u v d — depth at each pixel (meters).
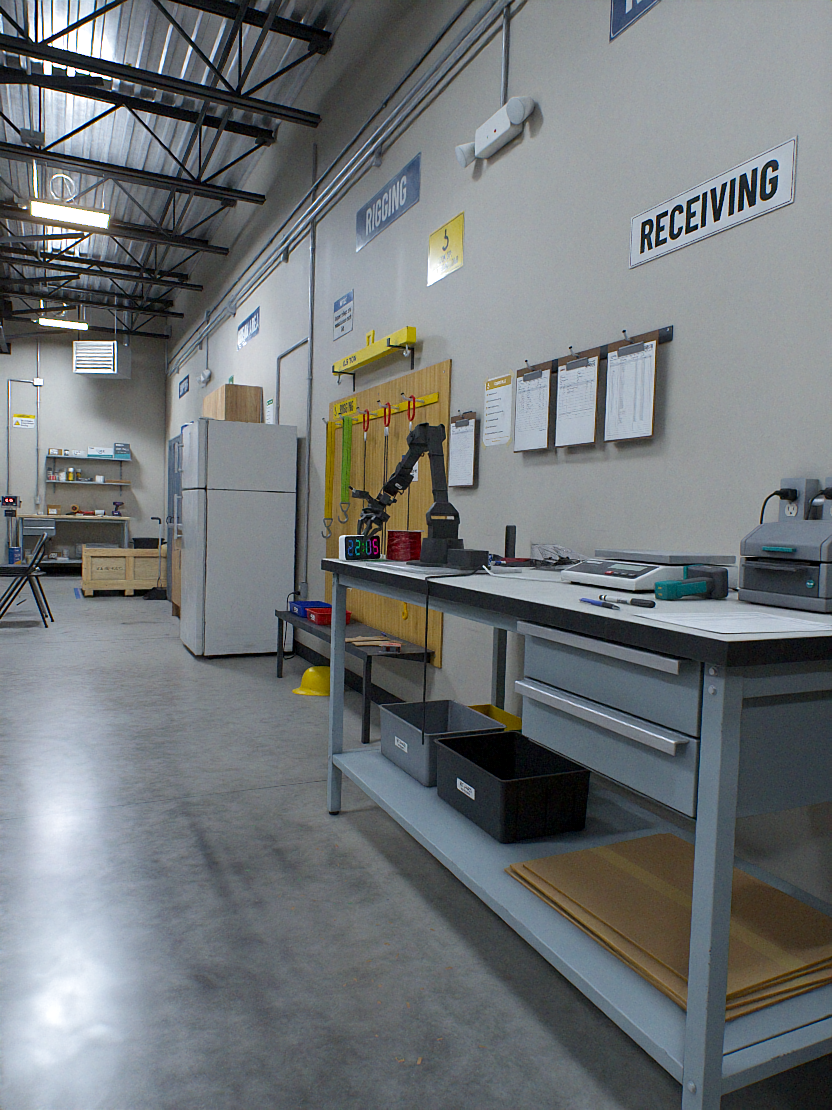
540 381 2.829
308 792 2.930
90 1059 1.483
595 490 2.601
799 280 1.893
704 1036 1.156
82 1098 1.385
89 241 9.200
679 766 1.209
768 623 1.272
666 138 2.306
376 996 1.703
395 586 2.124
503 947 1.913
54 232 8.996
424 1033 1.586
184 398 10.740
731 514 2.080
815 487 1.840
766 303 1.981
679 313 2.256
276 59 5.420
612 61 2.531
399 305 4.081
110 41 5.268
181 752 3.364
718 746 1.134
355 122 4.688
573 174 2.719
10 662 5.156
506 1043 1.564
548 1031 1.604
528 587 1.811
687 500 2.224
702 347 2.175
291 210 5.942
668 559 1.767
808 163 1.872
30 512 11.772
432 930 1.980
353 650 3.665
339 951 1.874
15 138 6.710
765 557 1.617
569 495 2.732
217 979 1.748
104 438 12.145
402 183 4.044
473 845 1.983
